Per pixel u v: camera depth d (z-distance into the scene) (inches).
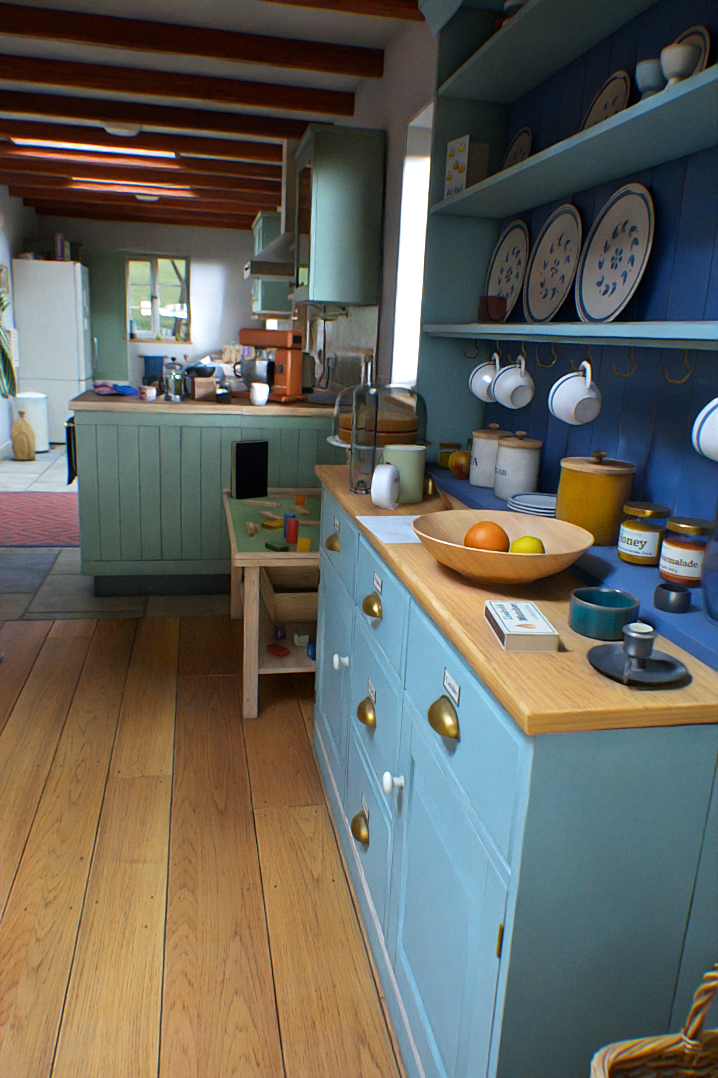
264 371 150.80
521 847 34.92
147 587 147.83
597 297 61.49
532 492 70.14
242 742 97.38
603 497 54.72
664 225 54.57
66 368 310.31
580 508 55.36
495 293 82.76
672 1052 31.17
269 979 62.04
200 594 150.26
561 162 55.83
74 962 62.74
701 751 35.48
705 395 50.30
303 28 128.15
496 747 37.73
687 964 38.71
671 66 41.90
